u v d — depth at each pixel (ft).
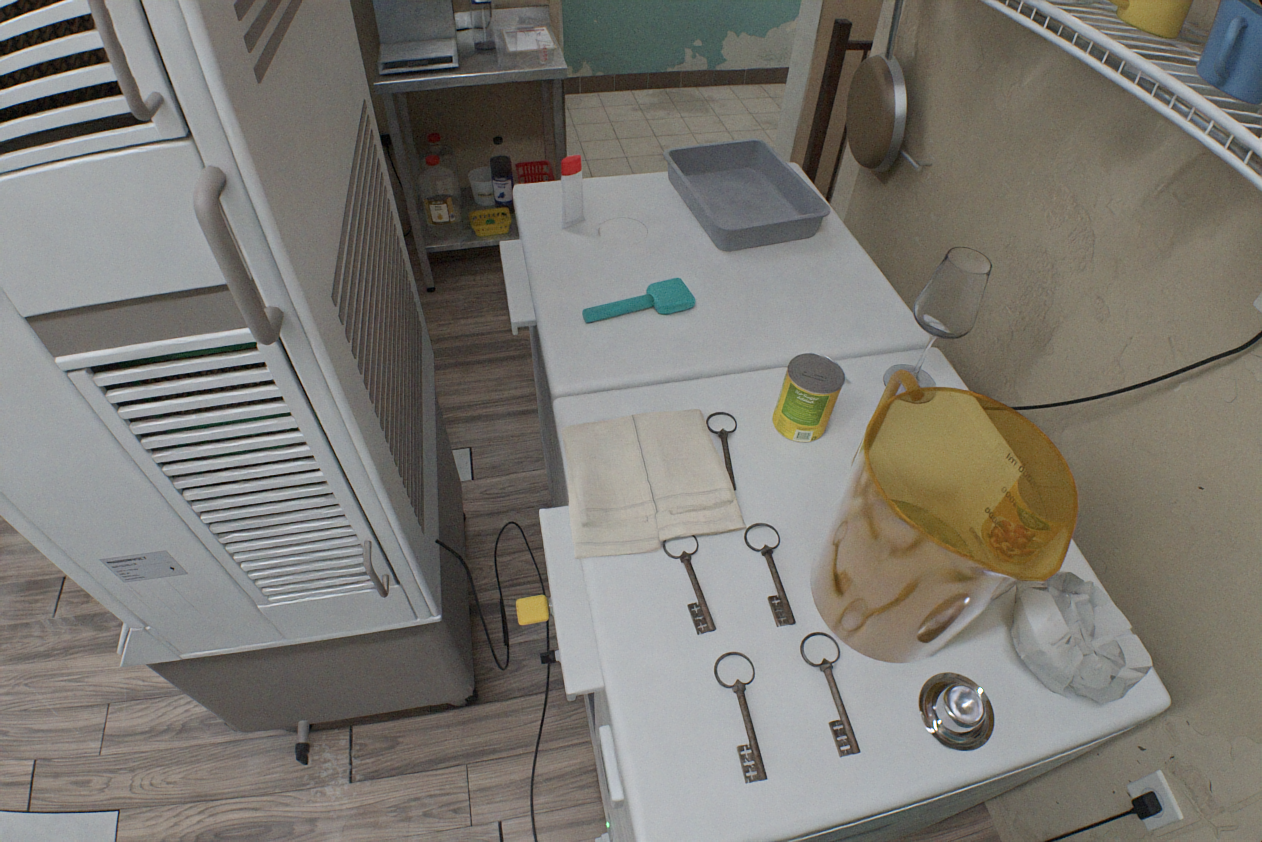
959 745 2.127
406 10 6.262
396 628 3.341
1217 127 2.298
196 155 1.422
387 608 3.161
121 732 4.622
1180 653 2.814
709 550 2.617
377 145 3.350
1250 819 2.325
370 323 2.607
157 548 2.458
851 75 8.546
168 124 1.352
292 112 1.842
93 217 1.459
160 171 1.425
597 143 10.825
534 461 6.463
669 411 3.056
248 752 4.610
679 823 1.977
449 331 7.692
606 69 11.895
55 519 2.211
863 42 6.097
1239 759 2.451
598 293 3.673
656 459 2.830
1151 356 2.838
